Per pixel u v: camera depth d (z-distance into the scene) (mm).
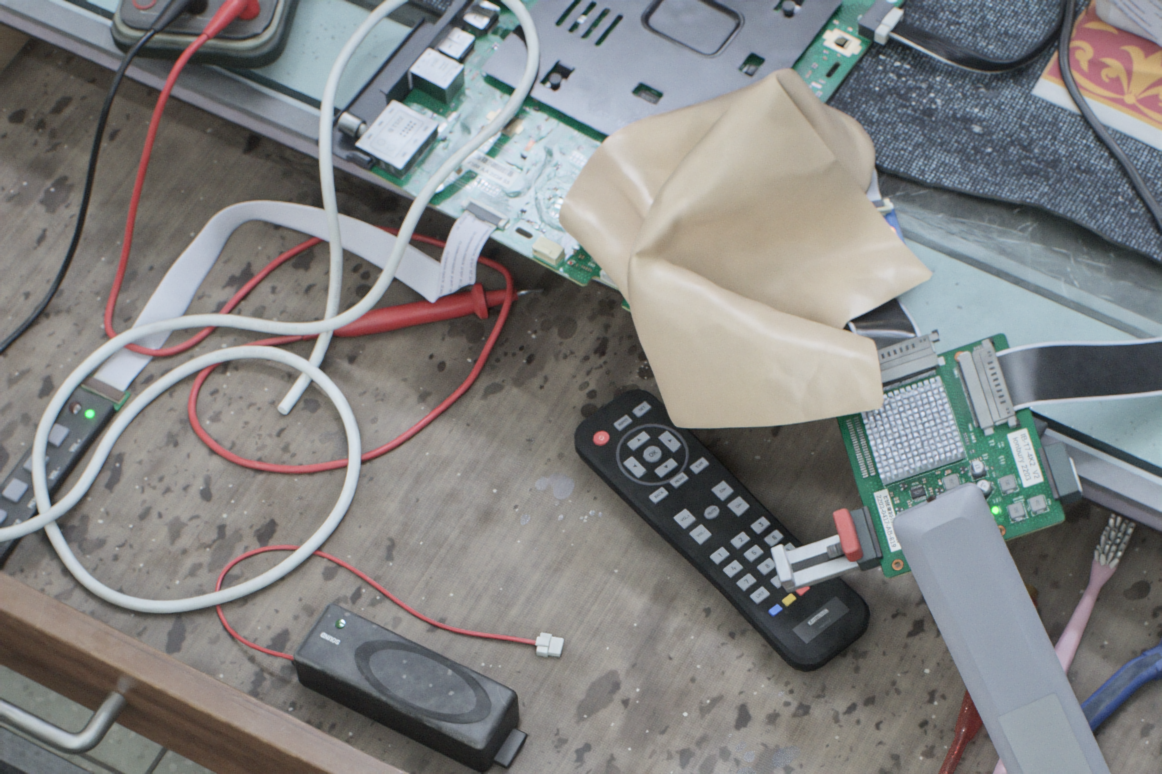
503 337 1413
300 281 1429
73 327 1416
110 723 1302
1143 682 1317
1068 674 1328
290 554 1356
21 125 1474
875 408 1251
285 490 1373
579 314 1419
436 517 1366
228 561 1355
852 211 1305
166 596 1346
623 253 1303
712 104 1317
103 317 1419
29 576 1351
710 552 1335
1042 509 1239
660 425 1366
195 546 1358
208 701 1269
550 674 1327
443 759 1307
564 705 1320
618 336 1413
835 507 1369
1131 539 1361
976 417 1257
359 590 1347
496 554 1356
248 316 1419
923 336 1272
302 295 1425
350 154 1351
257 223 1445
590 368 1405
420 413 1393
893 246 1310
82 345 1411
